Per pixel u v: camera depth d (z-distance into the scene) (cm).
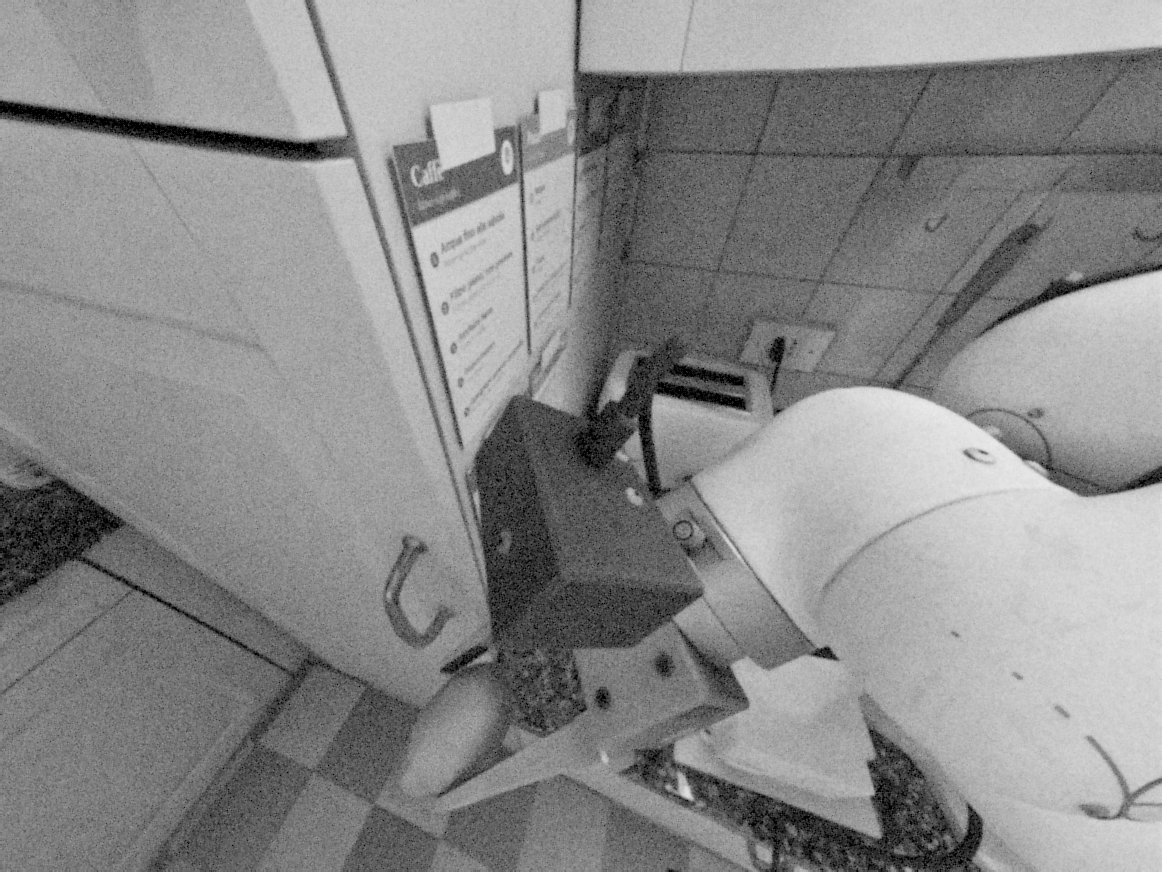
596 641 9.5
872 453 11.7
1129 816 8.0
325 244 12.5
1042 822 18.0
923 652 8.9
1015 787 8.4
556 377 39.9
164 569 73.7
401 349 16.1
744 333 66.1
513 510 9.4
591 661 15.3
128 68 10.9
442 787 19.3
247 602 76.3
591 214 38.1
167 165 12.6
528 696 42.9
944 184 44.6
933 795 38.5
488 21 16.8
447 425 21.0
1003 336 14.3
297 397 19.5
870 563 10.1
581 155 31.1
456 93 15.7
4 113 14.6
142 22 10.0
